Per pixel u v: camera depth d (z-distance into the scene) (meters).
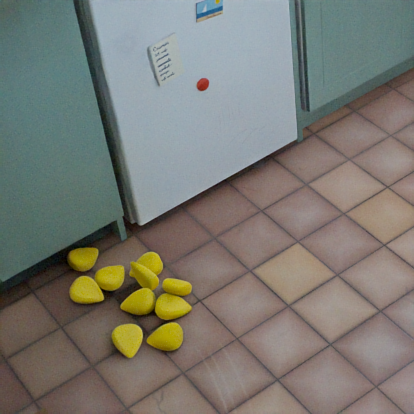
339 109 2.969
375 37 2.799
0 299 2.546
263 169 2.806
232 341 2.357
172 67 2.368
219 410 2.215
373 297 2.408
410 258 2.490
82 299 2.476
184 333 2.392
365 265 2.489
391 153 2.794
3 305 2.529
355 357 2.281
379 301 2.397
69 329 2.443
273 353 2.316
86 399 2.279
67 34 2.168
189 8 2.312
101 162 2.430
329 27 2.662
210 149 2.612
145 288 2.469
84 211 2.485
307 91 2.757
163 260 2.583
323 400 2.203
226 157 2.667
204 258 2.572
